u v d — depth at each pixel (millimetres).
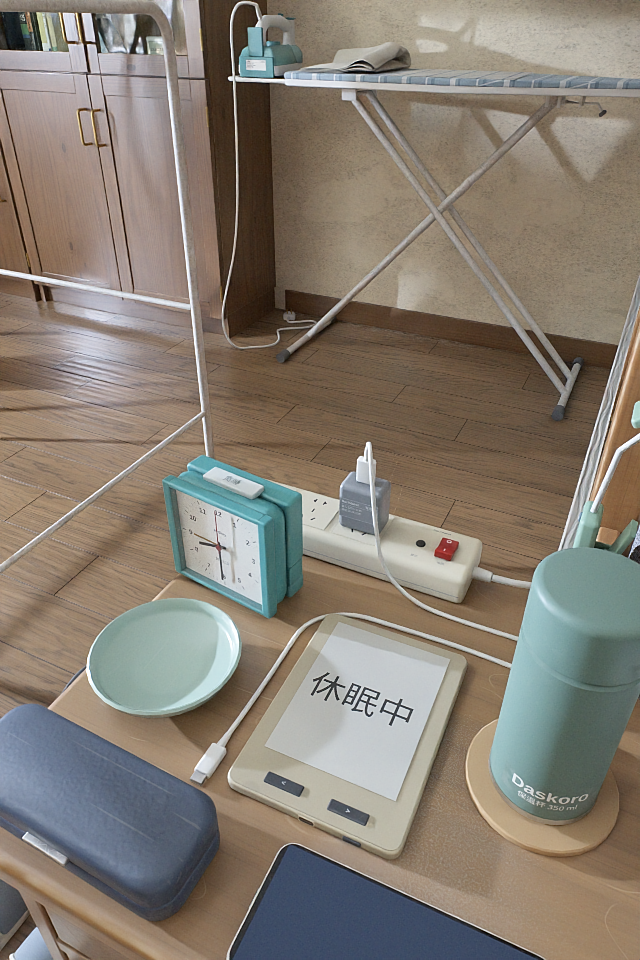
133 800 385
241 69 1830
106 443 1751
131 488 1584
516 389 2026
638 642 319
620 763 451
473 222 2112
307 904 369
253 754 445
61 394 1977
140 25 2245
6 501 1538
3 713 1069
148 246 2258
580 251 2022
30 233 2449
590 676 333
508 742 398
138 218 2218
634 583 344
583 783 384
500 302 1904
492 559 1385
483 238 2124
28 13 2122
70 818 376
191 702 462
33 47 2175
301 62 1944
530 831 407
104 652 508
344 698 482
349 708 475
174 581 595
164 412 1891
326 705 477
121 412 1889
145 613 538
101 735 466
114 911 374
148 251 2268
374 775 433
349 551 592
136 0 867
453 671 503
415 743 452
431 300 2301
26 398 1954
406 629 545
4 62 2133
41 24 2119
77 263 2431
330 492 1577
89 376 2078
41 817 377
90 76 2028
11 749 412
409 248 2242
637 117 1796
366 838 400
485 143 1985
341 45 2019
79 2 786
